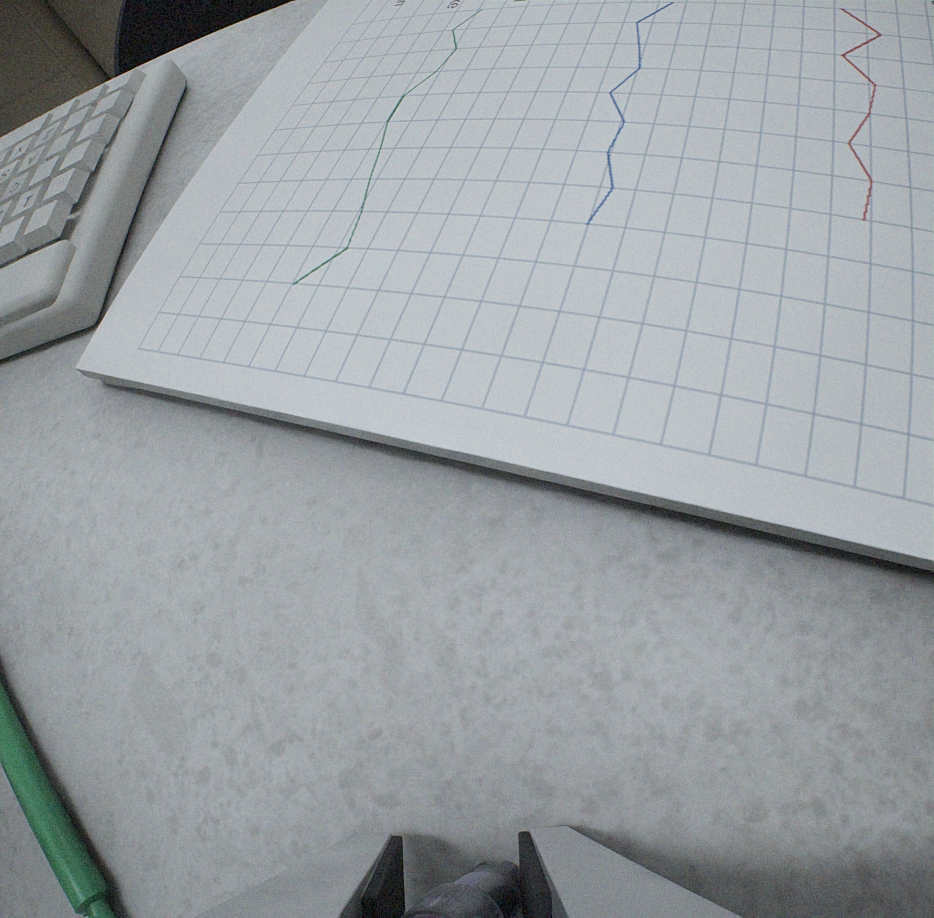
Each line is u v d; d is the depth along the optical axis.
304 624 0.136
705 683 0.108
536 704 0.116
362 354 0.146
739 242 0.129
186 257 0.184
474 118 0.170
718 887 0.094
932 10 0.141
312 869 0.076
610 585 0.121
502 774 0.112
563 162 0.153
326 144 0.186
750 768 0.100
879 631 0.102
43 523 0.175
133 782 0.132
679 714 0.108
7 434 0.199
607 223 0.141
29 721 0.148
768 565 0.113
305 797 0.121
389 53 0.200
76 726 0.143
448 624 0.127
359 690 0.127
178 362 0.165
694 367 0.120
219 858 0.120
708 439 0.114
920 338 0.108
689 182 0.139
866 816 0.091
